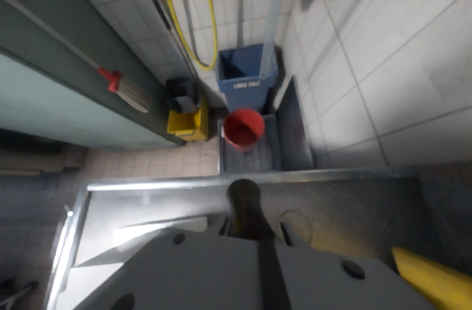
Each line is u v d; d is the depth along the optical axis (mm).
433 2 161
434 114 167
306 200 191
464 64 142
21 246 1171
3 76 365
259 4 544
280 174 199
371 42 240
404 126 199
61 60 412
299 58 524
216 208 204
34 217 1239
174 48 707
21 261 1132
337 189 190
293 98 580
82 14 476
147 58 755
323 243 174
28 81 388
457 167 144
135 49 700
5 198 1345
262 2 538
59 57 408
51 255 1113
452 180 148
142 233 194
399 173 179
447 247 155
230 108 918
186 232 63
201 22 596
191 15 569
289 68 634
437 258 156
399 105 204
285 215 189
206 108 1133
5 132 884
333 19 329
